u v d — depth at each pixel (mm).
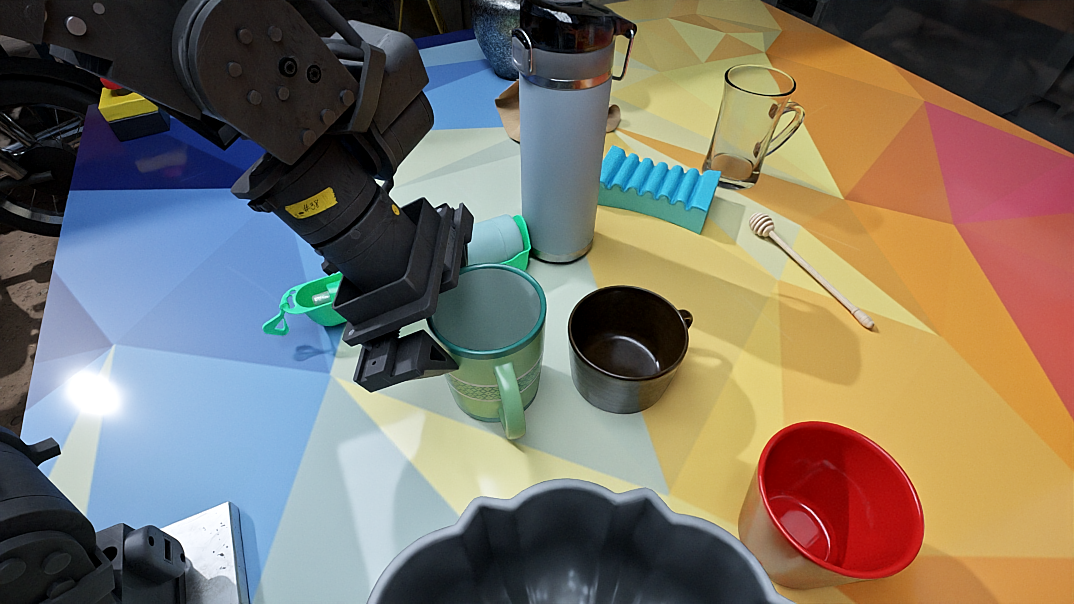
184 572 341
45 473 401
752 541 340
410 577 283
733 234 595
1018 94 2284
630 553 339
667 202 591
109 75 182
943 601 344
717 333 499
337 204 287
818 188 655
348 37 252
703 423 435
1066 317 514
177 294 530
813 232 598
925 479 402
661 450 419
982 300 529
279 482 400
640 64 890
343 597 347
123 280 544
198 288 536
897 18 1500
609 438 426
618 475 405
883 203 636
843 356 481
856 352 484
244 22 200
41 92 1479
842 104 803
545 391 456
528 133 452
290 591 349
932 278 550
